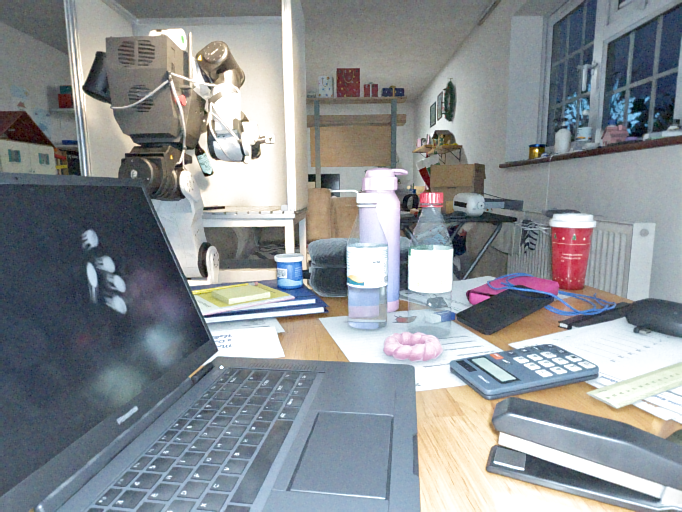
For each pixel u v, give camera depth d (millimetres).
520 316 678
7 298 313
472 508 302
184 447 353
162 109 1380
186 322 507
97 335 377
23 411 293
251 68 2349
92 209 430
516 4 2568
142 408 393
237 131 1420
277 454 343
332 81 3394
